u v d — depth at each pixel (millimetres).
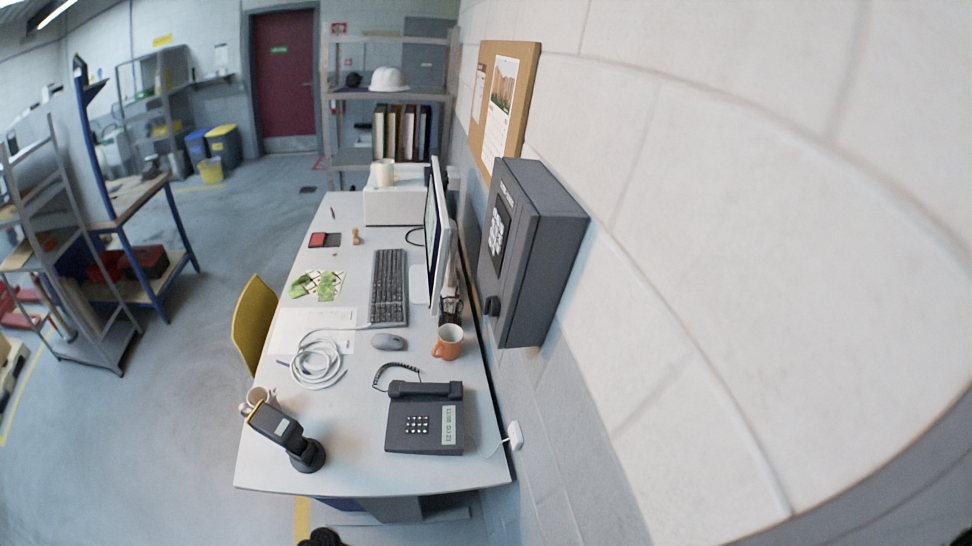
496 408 935
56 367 844
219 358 1498
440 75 3403
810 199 144
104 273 1059
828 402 122
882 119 81
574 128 461
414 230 1535
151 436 972
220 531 794
